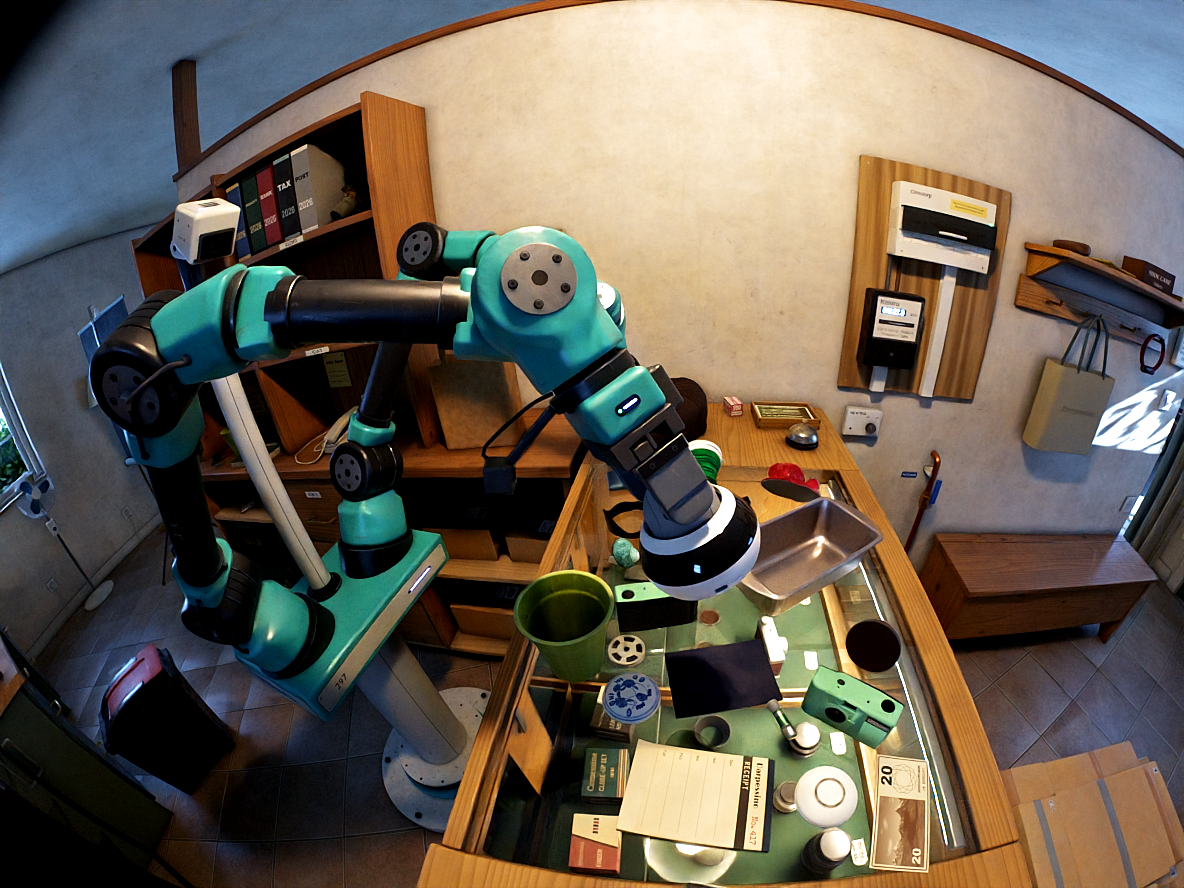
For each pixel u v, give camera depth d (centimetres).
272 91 107.2
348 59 110.9
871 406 123.8
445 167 90.7
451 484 152.5
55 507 138.4
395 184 78.8
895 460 133.5
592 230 101.7
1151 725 100.2
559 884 33.0
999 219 82.7
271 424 142.2
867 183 85.4
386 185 75.8
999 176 76.6
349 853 93.8
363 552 80.4
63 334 125.6
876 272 99.0
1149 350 91.6
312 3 60.4
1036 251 83.4
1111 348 96.0
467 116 82.2
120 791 63.1
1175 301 65.3
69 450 149.2
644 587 58.5
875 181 84.7
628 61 73.7
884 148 80.1
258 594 57.7
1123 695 116.2
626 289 110.9
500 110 81.7
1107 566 122.7
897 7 91.1
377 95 61.5
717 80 75.5
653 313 114.4
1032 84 56.6
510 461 31.8
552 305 25.8
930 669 51.0
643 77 76.3
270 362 99.6
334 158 75.8
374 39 102.5
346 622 71.7
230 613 47.3
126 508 209.5
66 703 96.5
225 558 47.2
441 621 150.6
